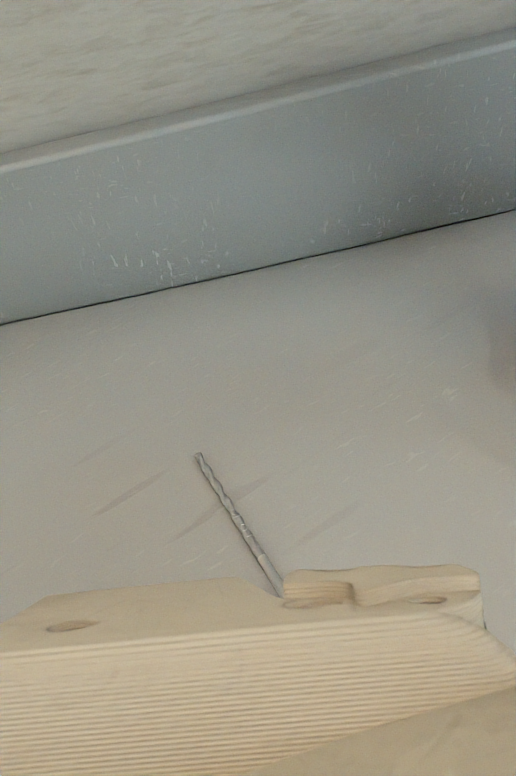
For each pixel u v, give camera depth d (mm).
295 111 275
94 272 321
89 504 241
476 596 62
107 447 261
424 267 302
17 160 284
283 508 222
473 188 307
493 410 234
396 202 309
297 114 276
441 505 211
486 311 272
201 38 272
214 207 302
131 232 308
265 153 287
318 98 273
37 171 284
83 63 274
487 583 190
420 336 269
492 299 276
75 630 56
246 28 270
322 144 286
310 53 279
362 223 315
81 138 287
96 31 267
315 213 309
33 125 290
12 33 265
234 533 219
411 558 200
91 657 50
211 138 280
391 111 279
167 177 291
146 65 277
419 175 300
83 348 312
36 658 51
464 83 273
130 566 219
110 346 308
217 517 225
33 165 282
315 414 250
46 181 288
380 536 207
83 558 225
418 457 226
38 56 271
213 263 323
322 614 53
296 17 269
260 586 203
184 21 267
